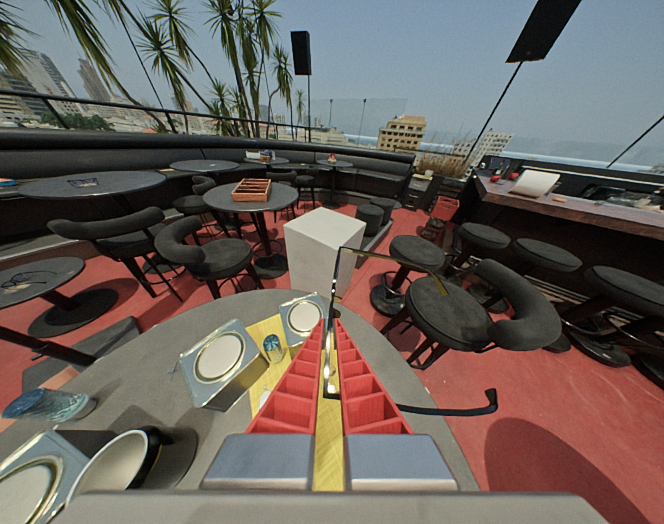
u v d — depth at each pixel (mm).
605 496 830
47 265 1213
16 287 1050
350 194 3832
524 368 1290
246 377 276
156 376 311
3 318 1263
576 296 1603
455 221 3535
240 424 270
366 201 3787
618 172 2384
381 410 60
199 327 390
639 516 791
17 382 984
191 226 1041
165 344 355
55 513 154
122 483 197
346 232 1142
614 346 1434
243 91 3507
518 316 610
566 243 1573
